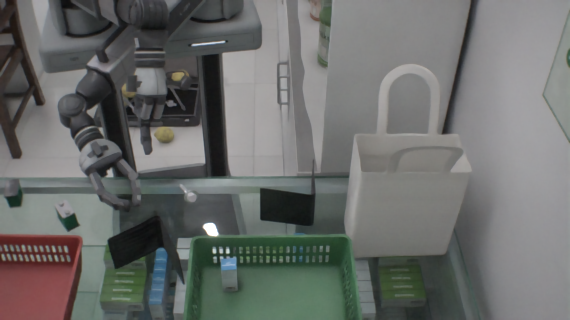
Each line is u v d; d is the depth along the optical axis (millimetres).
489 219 1185
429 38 1271
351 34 1262
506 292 1088
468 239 1313
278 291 1157
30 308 1109
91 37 1530
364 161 1184
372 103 1386
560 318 868
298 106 1734
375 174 1066
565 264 859
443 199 1117
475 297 1259
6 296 1127
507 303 1081
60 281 1160
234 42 1607
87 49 1527
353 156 1153
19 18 2766
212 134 2149
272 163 2821
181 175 2369
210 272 1188
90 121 1246
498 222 1136
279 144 2922
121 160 1234
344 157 1496
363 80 1342
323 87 1806
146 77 1086
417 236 1184
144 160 2824
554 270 895
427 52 1295
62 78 3331
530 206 989
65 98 1251
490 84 1171
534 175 974
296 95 1773
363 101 1382
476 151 1261
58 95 3208
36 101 3115
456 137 1149
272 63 3452
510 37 1061
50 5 1499
